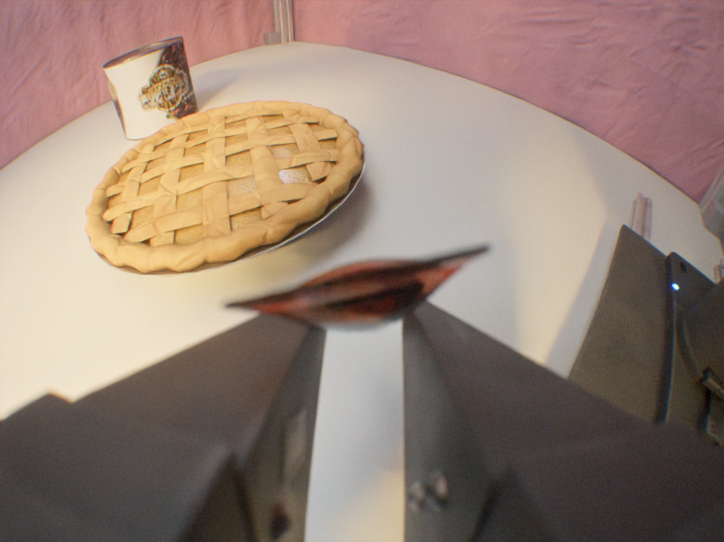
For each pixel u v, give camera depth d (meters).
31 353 0.151
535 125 0.397
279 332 0.059
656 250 0.199
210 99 0.436
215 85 0.489
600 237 0.243
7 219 0.258
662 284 0.175
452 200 0.262
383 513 0.119
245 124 0.273
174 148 0.239
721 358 0.098
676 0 0.177
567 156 0.342
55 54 0.359
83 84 0.455
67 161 0.342
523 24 0.386
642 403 0.121
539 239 0.236
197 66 0.627
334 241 0.227
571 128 0.414
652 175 0.350
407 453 0.067
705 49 0.189
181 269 0.161
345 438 0.143
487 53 0.464
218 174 0.207
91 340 0.166
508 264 0.218
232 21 0.637
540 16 0.355
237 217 0.188
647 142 0.350
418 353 0.067
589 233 0.246
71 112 0.472
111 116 0.447
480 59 0.483
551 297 0.199
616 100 0.351
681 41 0.213
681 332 0.131
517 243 0.232
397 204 0.256
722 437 0.081
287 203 0.196
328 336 0.179
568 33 0.341
